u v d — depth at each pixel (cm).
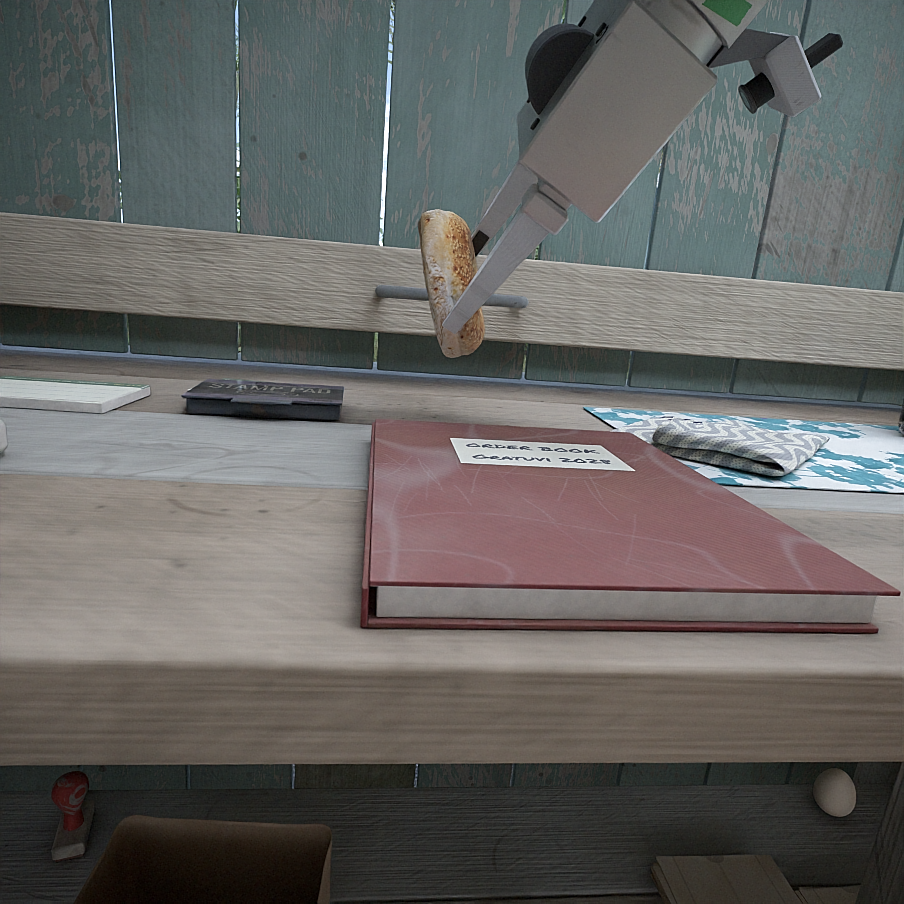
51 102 57.9
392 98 60.5
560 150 29.4
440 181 63.0
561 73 30.2
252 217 62.2
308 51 58.8
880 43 63.4
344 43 58.9
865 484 38.6
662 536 23.0
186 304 61.8
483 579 18.4
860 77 64.1
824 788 72.8
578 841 67.3
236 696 16.4
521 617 18.9
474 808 70.5
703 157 64.7
